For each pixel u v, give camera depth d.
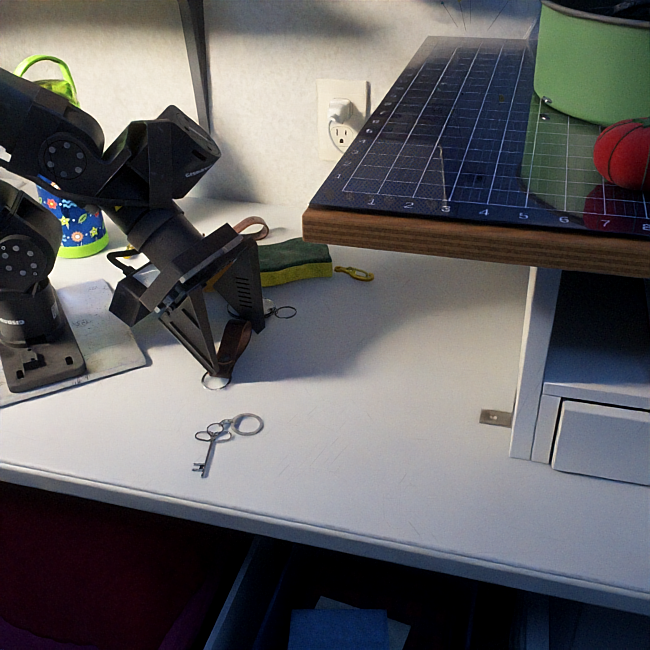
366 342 0.813
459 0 0.796
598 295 0.716
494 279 0.918
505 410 0.713
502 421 0.697
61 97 0.704
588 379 0.609
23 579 0.910
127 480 0.648
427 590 1.146
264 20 0.984
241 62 1.023
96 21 1.049
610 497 0.618
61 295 0.894
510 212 0.498
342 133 1.032
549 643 0.902
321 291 0.905
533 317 0.577
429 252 0.504
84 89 1.111
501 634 1.327
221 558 1.099
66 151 0.679
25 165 0.683
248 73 1.029
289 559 1.129
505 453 0.664
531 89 0.726
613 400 0.598
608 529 0.590
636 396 0.590
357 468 0.653
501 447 0.671
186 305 0.727
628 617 0.721
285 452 0.672
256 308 0.805
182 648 0.985
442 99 0.707
